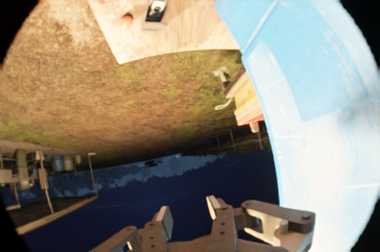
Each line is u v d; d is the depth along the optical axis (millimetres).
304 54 102
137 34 330
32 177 2046
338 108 79
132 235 74
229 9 209
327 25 53
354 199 53
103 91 1419
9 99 509
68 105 1346
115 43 331
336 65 66
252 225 78
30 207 2483
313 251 90
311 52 91
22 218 1531
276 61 153
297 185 154
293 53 118
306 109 126
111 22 248
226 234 51
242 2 163
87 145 3763
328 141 99
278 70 155
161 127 4149
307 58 100
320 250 77
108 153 6646
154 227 81
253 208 76
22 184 1489
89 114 1844
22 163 1690
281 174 192
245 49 226
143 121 3045
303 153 141
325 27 57
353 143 64
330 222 80
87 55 803
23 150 1829
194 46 454
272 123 200
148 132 4340
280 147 189
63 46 577
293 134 157
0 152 945
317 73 95
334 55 64
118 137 3862
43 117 1242
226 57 1387
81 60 806
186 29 362
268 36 146
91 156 6394
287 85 148
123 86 1471
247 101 906
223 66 1587
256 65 200
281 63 145
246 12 169
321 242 82
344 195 69
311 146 126
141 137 4831
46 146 2434
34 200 6241
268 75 180
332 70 74
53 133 1904
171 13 285
